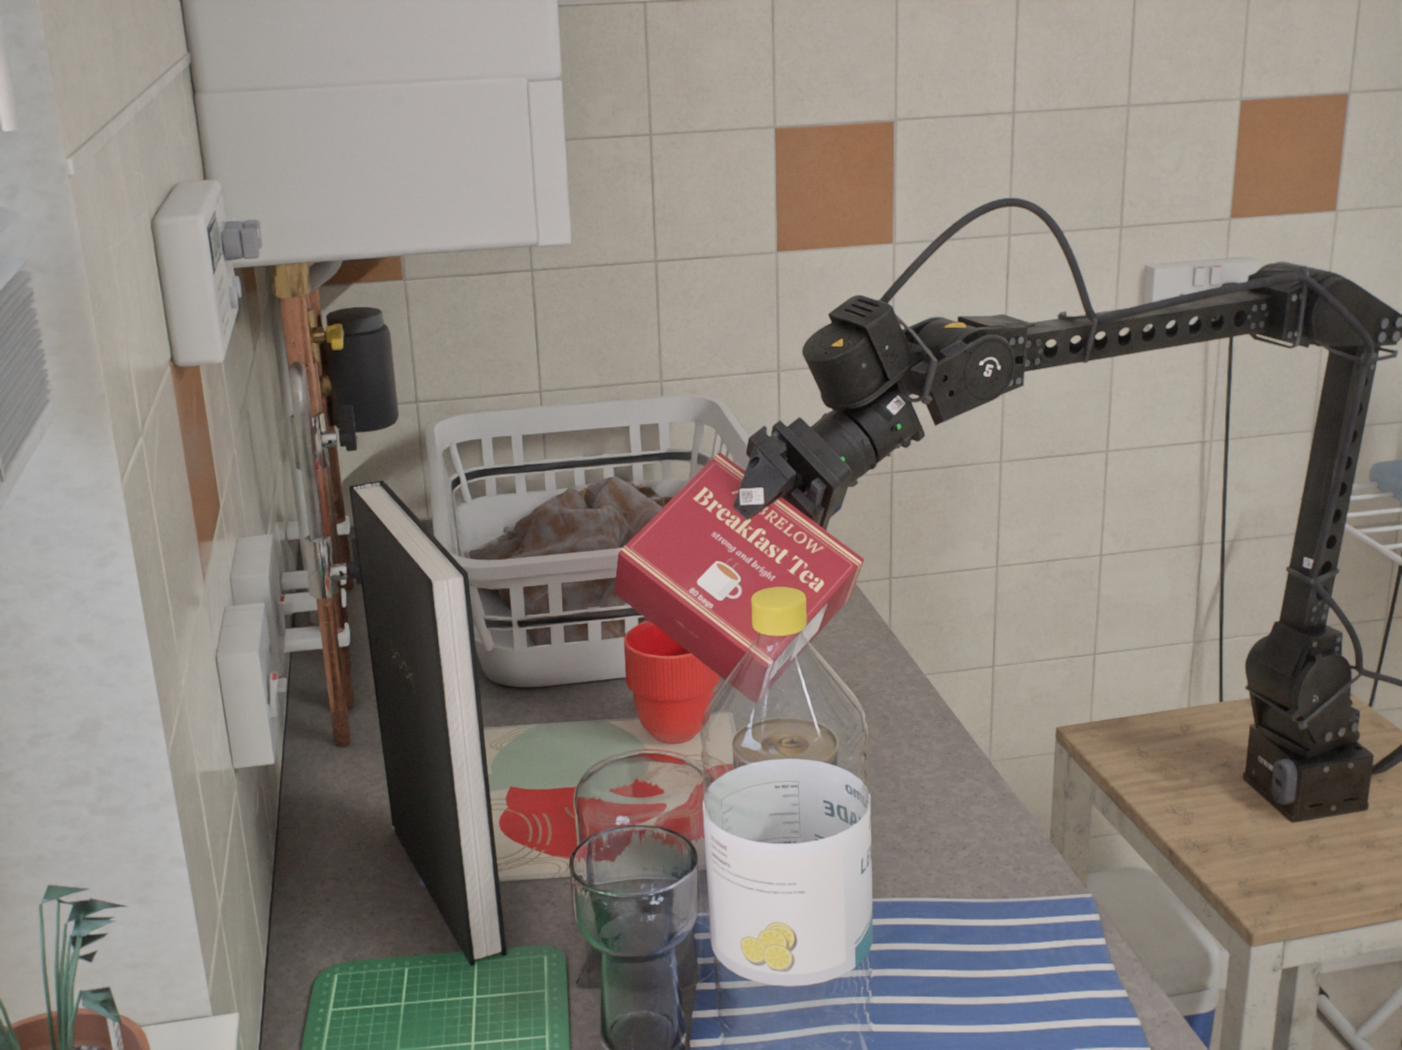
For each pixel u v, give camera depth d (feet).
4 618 2.663
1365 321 4.897
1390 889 5.129
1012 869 4.175
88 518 2.633
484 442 6.422
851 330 4.151
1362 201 7.040
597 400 6.678
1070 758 6.107
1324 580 5.314
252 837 3.919
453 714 3.629
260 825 4.117
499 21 4.365
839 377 4.115
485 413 6.402
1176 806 5.631
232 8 4.225
